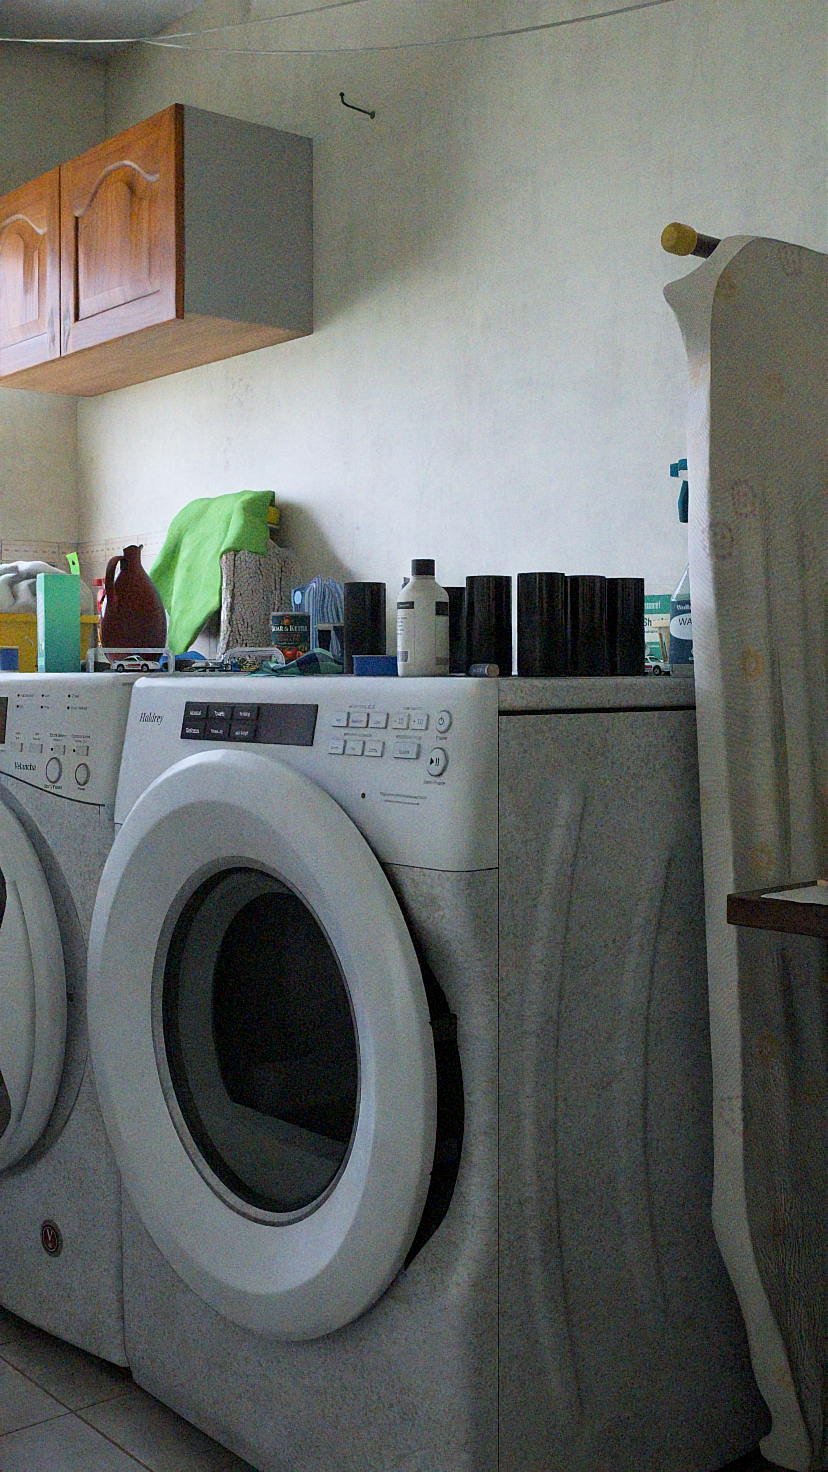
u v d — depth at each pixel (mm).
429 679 1584
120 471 3661
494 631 1712
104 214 3053
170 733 1925
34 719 2151
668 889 1710
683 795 1721
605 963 1646
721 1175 1678
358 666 1781
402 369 2865
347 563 3009
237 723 1809
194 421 3409
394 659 1776
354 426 2979
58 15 3388
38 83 3554
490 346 2684
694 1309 1765
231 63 3261
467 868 1512
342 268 2992
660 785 1695
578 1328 1637
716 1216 1690
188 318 2922
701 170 2320
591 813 1624
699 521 1667
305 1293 1630
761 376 1718
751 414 1700
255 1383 1790
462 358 2740
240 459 3277
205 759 1753
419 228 2816
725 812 1649
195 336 3081
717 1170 1685
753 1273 1663
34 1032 2049
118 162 3007
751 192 2252
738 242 1717
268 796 1653
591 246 2496
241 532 3039
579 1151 1629
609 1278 1667
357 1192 1565
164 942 1895
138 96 3554
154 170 2904
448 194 2754
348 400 2991
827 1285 1750
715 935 1672
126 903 1904
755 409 1706
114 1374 2114
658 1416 1730
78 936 2106
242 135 2942
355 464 2980
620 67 2435
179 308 2866
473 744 1519
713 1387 1794
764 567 1702
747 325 1703
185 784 1778
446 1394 1539
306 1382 1713
